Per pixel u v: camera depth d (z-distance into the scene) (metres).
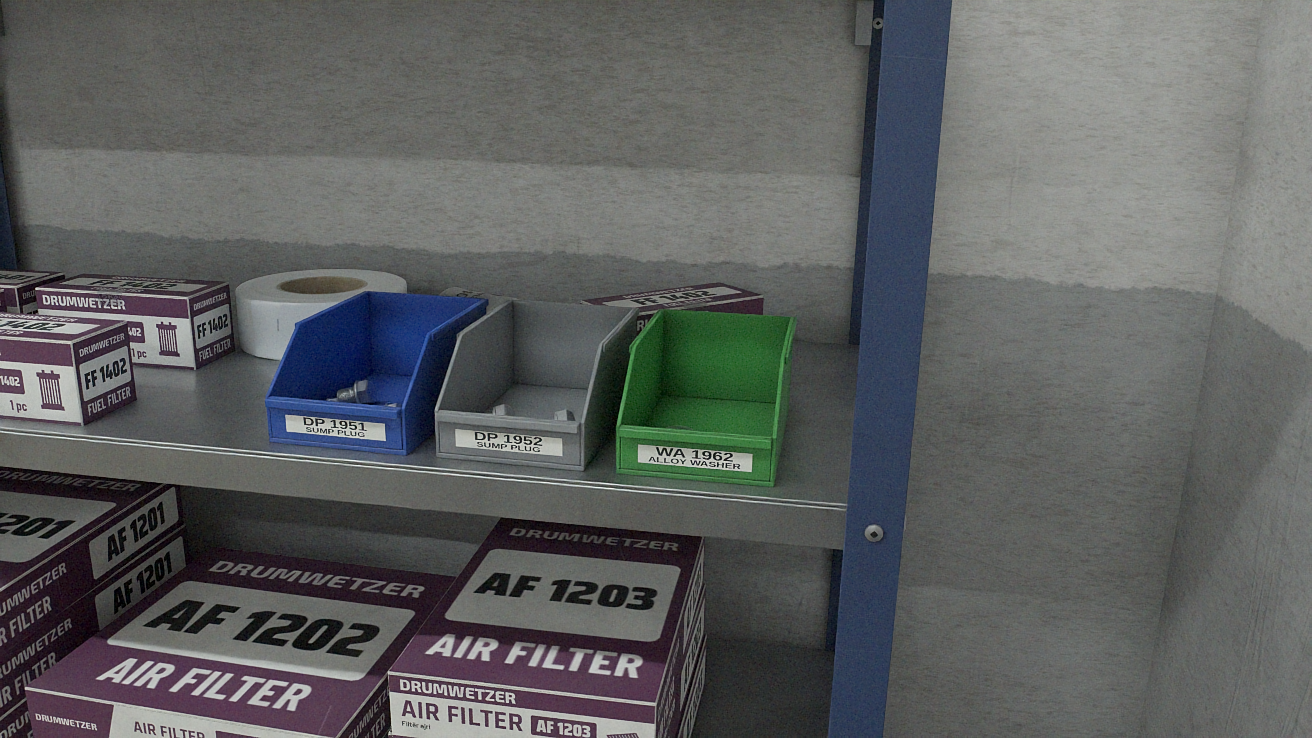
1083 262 0.991
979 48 0.956
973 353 1.033
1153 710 1.068
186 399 0.835
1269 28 0.886
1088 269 0.992
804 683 1.072
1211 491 0.955
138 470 0.753
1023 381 1.032
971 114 0.973
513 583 0.912
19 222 1.183
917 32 0.578
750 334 0.830
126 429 0.767
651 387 0.804
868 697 0.696
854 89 0.986
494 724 0.775
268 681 0.875
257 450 0.733
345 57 1.063
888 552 0.665
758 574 1.140
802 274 1.042
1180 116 0.941
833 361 0.976
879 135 0.597
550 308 0.854
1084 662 1.101
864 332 0.629
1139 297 0.991
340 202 1.107
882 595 0.674
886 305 0.623
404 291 1.001
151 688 0.860
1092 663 1.100
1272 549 0.815
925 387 1.051
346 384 0.852
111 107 1.124
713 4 0.987
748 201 1.032
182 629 0.950
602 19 1.009
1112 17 0.929
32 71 1.129
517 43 1.029
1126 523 1.053
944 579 1.103
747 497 0.675
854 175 1.007
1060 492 1.056
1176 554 1.037
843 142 1.001
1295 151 0.821
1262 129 0.890
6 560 0.928
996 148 0.977
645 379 0.776
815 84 0.991
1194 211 0.961
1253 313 0.886
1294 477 0.785
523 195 1.070
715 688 1.060
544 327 0.859
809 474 0.711
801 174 1.016
